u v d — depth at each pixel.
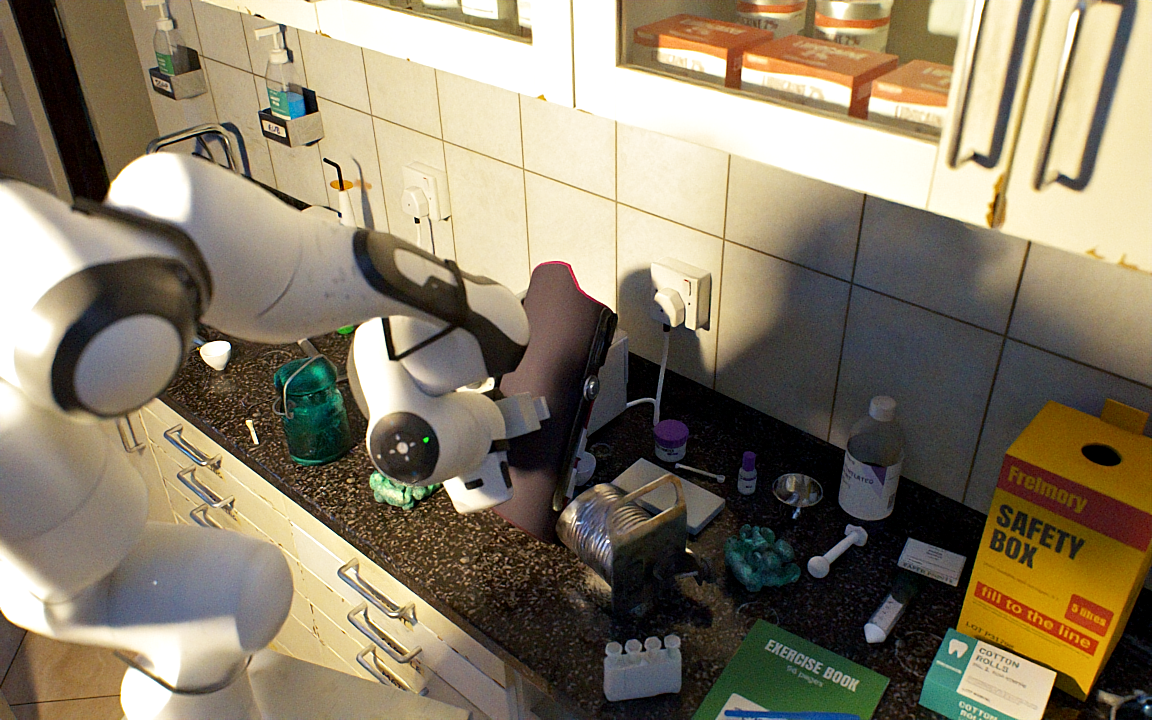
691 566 1.226
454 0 1.203
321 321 0.776
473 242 1.769
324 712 1.134
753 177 1.285
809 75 0.881
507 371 0.954
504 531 1.339
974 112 0.736
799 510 1.324
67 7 2.977
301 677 1.176
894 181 0.805
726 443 1.493
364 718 1.126
